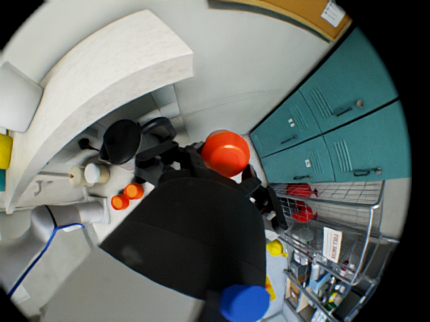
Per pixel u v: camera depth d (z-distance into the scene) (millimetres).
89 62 65
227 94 466
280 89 497
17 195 74
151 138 334
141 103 340
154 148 111
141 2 65
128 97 79
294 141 677
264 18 111
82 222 322
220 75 337
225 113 653
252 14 107
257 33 166
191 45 200
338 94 221
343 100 208
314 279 524
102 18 64
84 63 66
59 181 539
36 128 64
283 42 182
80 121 73
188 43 193
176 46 59
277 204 97
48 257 544
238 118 791
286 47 201
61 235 894
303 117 517
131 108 341
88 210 367
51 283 362
